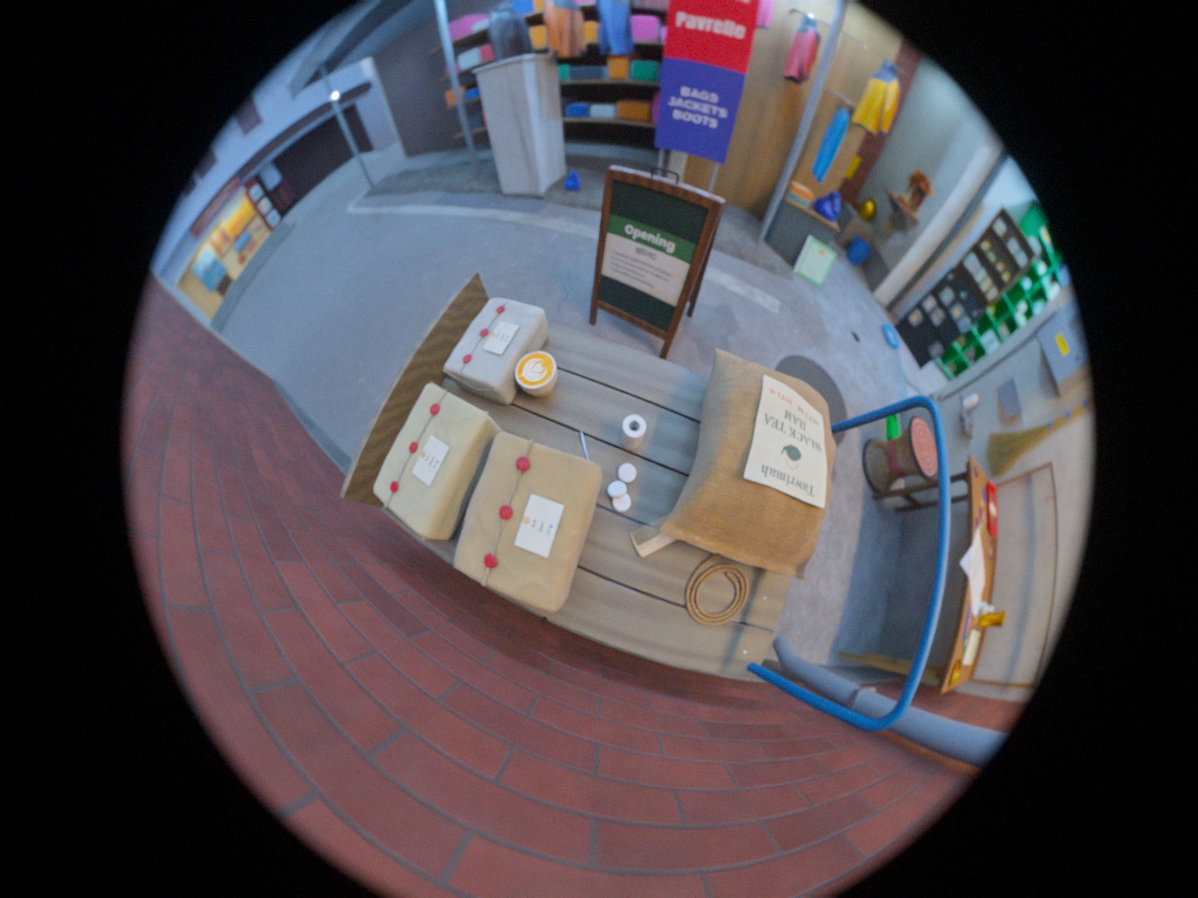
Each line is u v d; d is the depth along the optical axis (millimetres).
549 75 863
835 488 1128
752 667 420
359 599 301
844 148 778
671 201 735
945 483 204
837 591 961
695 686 548
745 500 387
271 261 1604
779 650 767
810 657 863
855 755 161
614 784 180
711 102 778
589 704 366
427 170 1977
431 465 440
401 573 495
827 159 783
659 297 1073
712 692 524
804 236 1410
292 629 132
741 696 512
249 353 1149
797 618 938
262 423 475
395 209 1785
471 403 613
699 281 1115
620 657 634
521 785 142
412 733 142
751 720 381
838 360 1389
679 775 208
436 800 76
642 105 1358
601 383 636
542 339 634
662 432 594
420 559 641
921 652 133
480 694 278
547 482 418
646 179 702
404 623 335
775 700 487
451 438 459
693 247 832
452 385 629
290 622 137
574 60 1099
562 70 1076
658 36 629
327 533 390
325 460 775
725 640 455
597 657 587
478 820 75
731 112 792
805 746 248
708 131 979
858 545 1027
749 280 1569
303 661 111
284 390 1110
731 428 413
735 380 461
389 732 122
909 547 913
